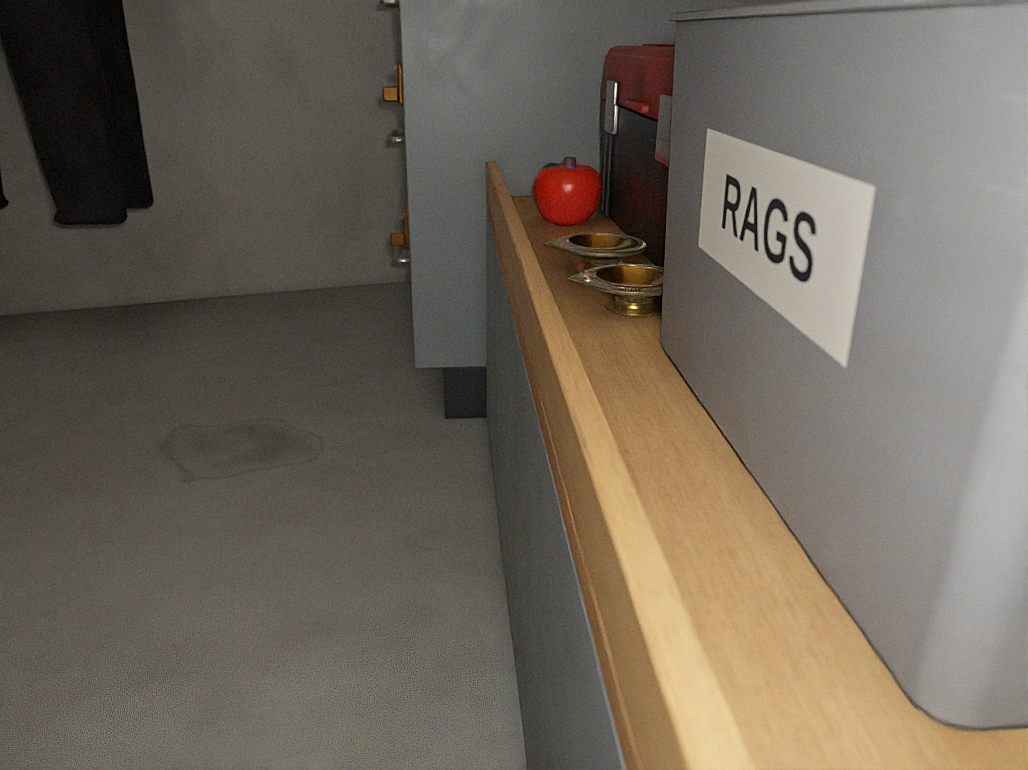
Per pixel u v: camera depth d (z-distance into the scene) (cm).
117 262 156.4
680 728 18.3
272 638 72.4
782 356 32.2
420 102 96.8
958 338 20.8
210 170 155.8
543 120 99.0
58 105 112.3
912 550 23.5
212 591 78.4
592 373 48.3
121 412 114.8
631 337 54.3
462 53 95.1
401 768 59.8
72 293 155.7
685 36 43.0
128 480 97.5
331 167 163.4
